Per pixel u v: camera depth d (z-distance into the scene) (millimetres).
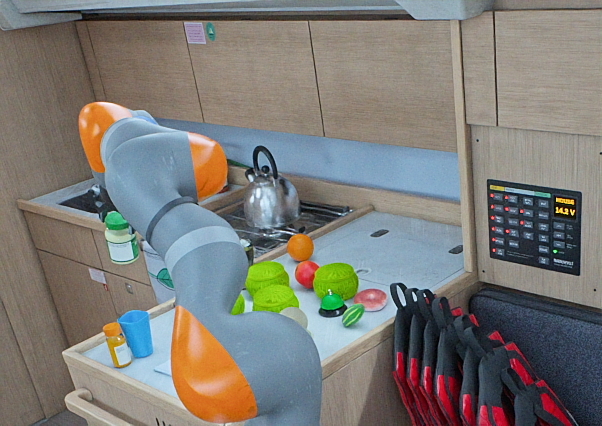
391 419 2080
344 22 2356
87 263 3122
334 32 2397
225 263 1395
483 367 1773
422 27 2192
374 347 1951
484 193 2052
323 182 2828
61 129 3314
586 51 1696
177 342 1337
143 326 1970
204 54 2815
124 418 1981
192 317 1341
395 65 2307
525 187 1961
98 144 1767
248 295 2256
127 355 1970
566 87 1761
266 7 2523
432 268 2269
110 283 3072
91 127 1752
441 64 2205
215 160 1511
